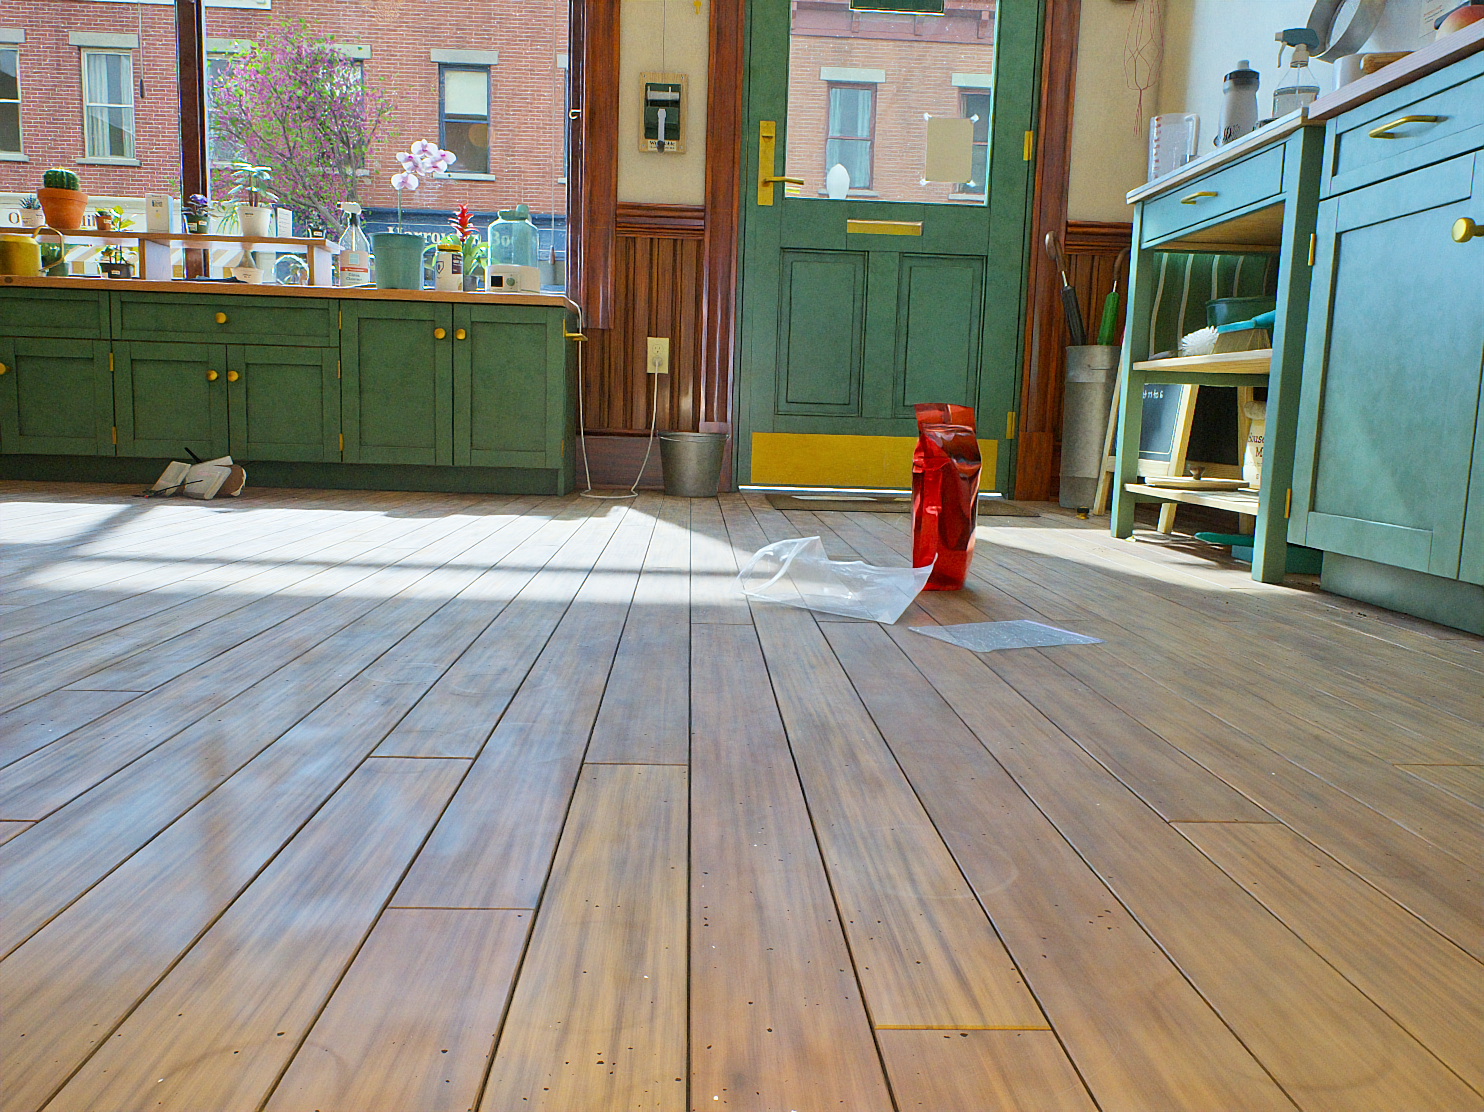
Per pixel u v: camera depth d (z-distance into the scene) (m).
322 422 3.257
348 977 0.531
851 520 2.884
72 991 0.511
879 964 0.560
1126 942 0.593
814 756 0.895
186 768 0.819
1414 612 1.658
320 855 0.672
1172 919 0.622
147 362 3.212
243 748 0.870
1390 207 1.642
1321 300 1.816
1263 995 0.542
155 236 3.340
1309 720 1.053
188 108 3.640
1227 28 3.148
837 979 0.545
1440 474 1.517
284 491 3.196
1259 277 2.625
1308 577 2.058
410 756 0.863
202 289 3.175
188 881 0.630
